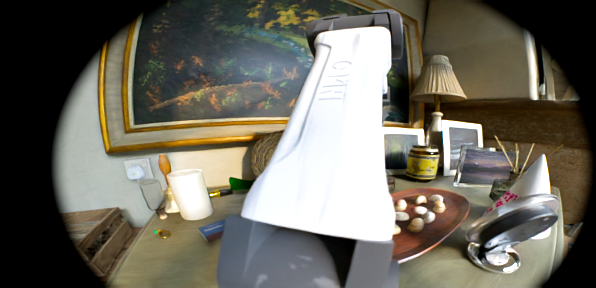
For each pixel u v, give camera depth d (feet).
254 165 1.296
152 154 1.420
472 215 0.962
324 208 0.209
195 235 0.785
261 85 1.677
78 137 0.974
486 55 1.652
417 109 2.779
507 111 1.730
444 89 1.831
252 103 1.701
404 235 0.790
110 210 1.083
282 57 1.659
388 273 0.201
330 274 0.177
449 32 2.039
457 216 0.917
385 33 0.344
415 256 0.589
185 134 1.450
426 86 1.971
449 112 2.525
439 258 0.614
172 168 1.556
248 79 1.596
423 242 0.713
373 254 0.165
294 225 0.209
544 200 0.375
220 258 0.204
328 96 0.278
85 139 1.020
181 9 0.979
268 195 0.234
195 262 0.579
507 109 1.702
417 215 0.992
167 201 1.023
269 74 1.671
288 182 0.234
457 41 1.939
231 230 0.217
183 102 1.384
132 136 1.208
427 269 0.558
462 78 2.103
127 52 0.912
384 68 0.419
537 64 1.578
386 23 0.338
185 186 0.877
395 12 0.369
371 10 1.851
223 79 1.485
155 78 1.174
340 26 0.410
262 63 1.594
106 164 1.190
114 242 0.935
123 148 1.142
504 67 1.525
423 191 1.376
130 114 1.153
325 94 0.281
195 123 1.473
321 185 0.221
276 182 0.239
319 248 0.219
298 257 0.204
